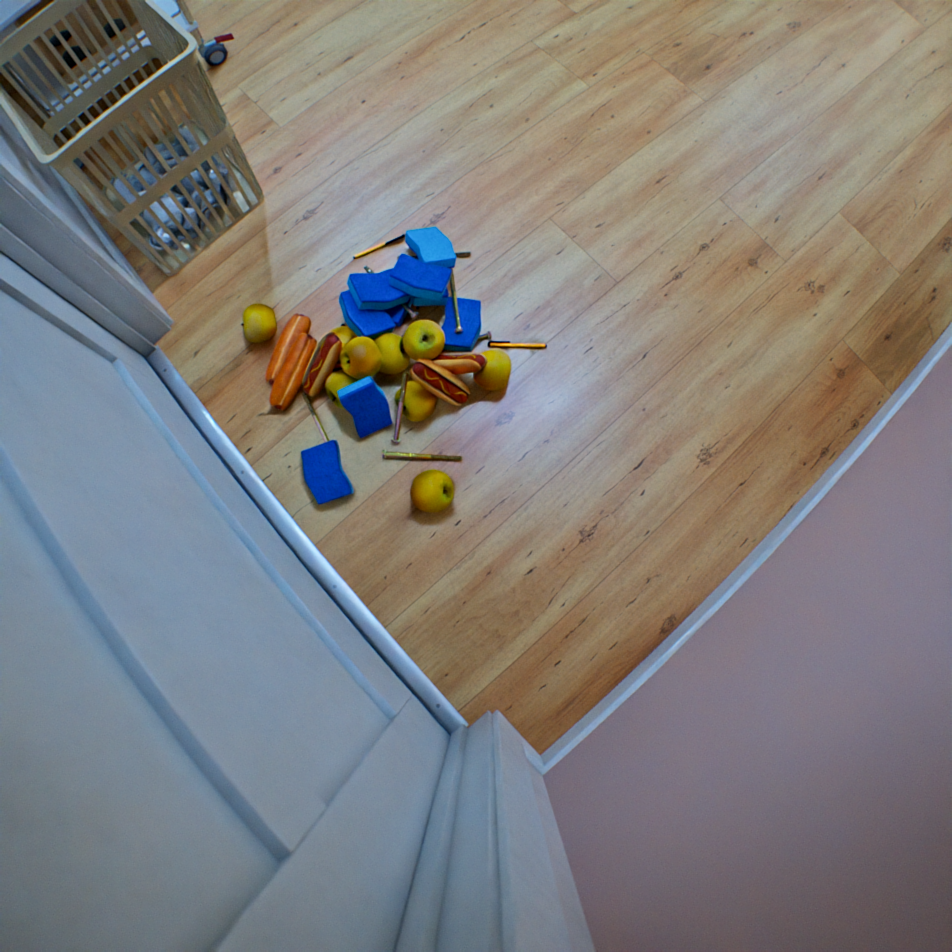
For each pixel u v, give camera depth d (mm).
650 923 441
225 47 1358
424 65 1331
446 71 1327
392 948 382
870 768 400
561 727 1081
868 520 803
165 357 1210
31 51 1218
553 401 1185
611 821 662
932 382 1042
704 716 720
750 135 1291
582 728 1024
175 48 943
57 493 475
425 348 1111
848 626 612
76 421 666
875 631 557
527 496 1154
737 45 1342
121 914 241
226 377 1202
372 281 1141
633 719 907
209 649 561
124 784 318
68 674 347
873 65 1338
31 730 283
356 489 1160
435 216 1257
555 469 1162
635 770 738
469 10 1363
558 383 1191
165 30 912
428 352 1115
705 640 959
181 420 1109
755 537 1135
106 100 1113
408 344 1116
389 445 1173
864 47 1349
